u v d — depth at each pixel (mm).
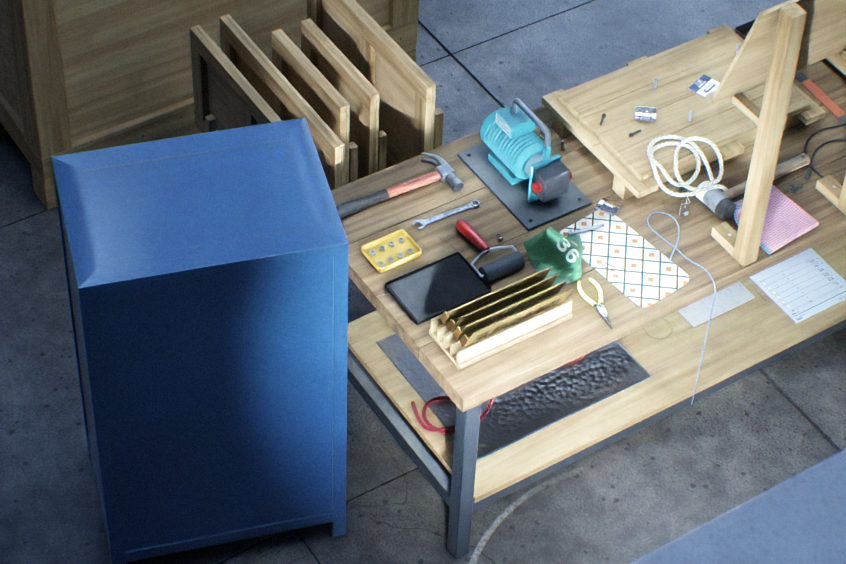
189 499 4565
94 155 4284
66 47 5231
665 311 4528
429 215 4681
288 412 4452
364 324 5011
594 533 4841
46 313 5265
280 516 4698
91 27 5237
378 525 4829
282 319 4242
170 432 4390
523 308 4411
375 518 4843
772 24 4189
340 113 4887
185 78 5542
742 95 4408
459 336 4335
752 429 5093
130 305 4090
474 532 4827
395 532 4817
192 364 4261
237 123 5073
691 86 4919
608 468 4984
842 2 4299
